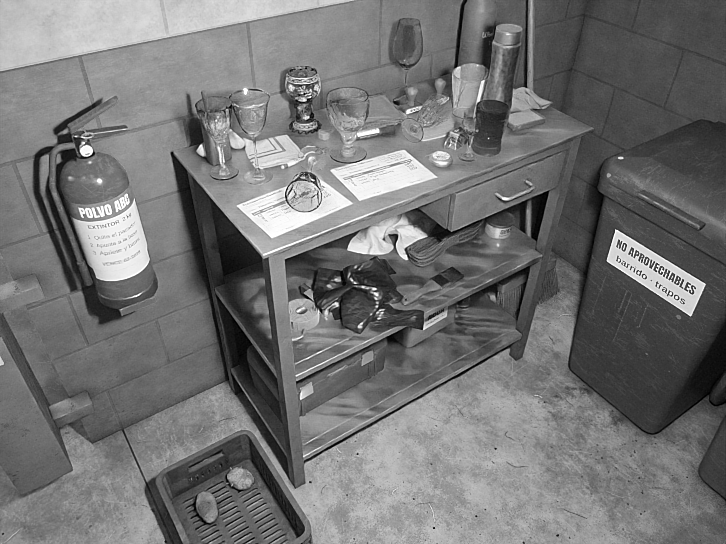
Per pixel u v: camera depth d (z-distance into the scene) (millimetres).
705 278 1531
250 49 1519
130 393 1923
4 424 1479
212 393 2107
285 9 1513
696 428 2010
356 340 1624
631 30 2035
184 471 1750
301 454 1745
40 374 2161
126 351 1822
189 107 1511
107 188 1326
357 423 1851
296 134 1600
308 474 1872
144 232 1634
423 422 2022
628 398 1966
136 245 1454
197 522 1750
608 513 1780
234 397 2095
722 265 1475
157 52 1393
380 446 1951
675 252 1576
